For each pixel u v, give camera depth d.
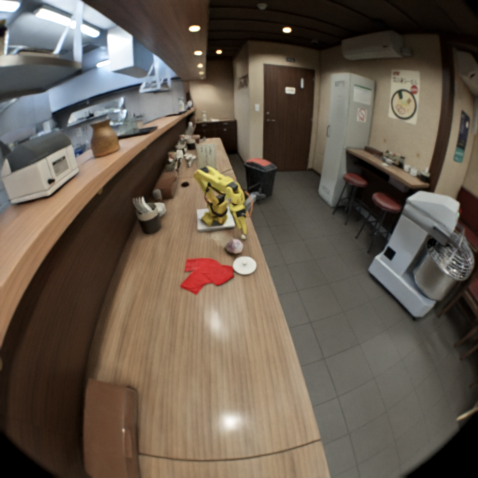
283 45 2.333
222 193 0.674
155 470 0.101
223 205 0.708
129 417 0.191
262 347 0.378
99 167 0.390
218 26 1.751
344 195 2.400
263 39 2.246
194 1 0.579
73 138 4.253
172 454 0.149
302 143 3.340
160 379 0.305
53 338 0.229
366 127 1.881
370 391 0.629
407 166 1.373
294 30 1.753
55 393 0.150
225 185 0.625
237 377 0.318
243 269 0.579
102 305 0.459
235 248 0.628
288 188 2.997
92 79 2.959
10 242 0.154
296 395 0.267
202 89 4.179
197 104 4.376
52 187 0.271
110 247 0.577
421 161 1.239
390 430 0.300
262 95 2.814
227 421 0.230
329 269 1.583
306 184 3.118
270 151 3.373
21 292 0.123
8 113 1.247
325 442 0.425
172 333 0.411
